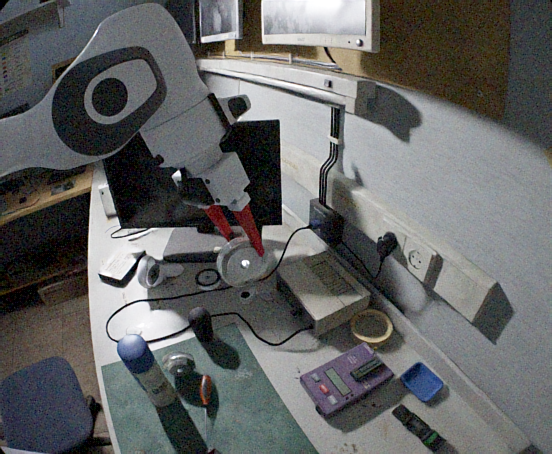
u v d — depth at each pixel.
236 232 1.030
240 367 0.635
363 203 0.698
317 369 0.592
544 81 0.269
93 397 1.162
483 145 0.412
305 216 1.035
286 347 0.681
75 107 0.189
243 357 0.657
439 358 0.574
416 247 0.566
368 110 0.631
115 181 0.823
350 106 0.585
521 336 0.408
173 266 0.854
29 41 1.212
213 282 0.823
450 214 0.520
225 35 0.788
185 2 1.060
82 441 0.686
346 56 0.601
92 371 1.369
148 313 0.760
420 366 0.599
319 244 0.924
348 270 0.822
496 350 0.466
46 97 0.201
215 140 0.315
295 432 0.507
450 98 0.422
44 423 0.690
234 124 0.744
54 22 1.247
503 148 0.379
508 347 0.438
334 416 0.533
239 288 0.840
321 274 0.778
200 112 0.295
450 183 0.500
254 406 0.556
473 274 0.467
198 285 0.828
